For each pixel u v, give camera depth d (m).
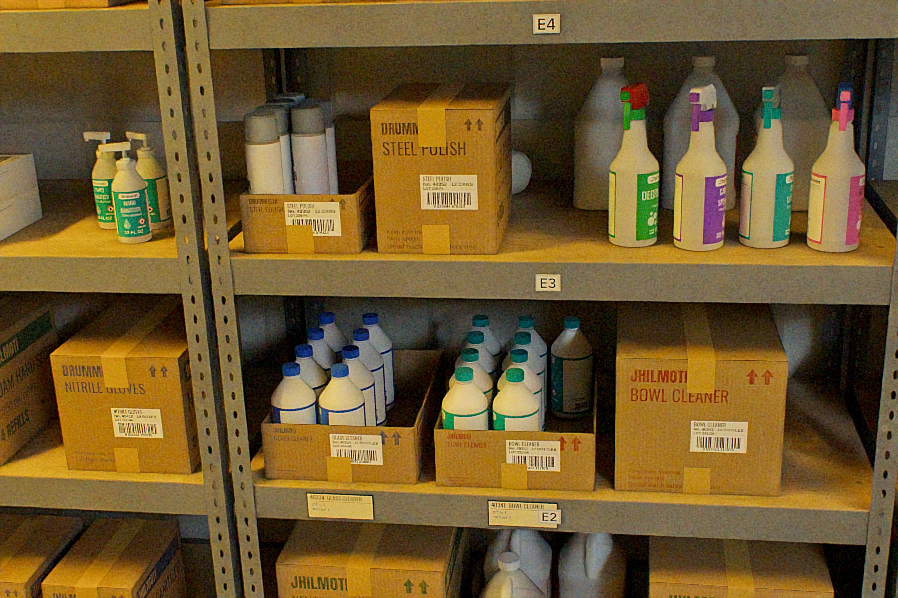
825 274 1.967
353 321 2.842
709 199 2.020
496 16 1.905
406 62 2.613
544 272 2.039
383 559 2.357
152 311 2.490
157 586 2.574
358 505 2.247
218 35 1.983
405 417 2.528
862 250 2.029
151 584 2.540
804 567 2.277
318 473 2.271
